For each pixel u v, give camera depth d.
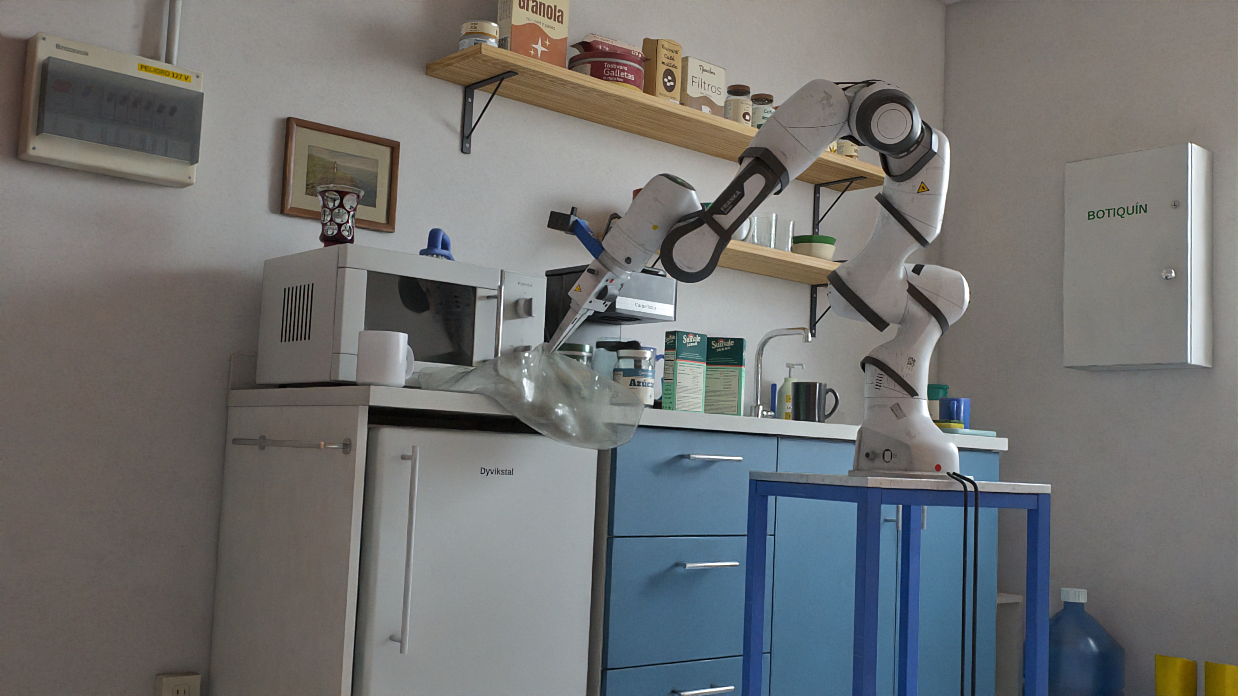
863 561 1.927
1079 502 3.582
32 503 2.153
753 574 2.237
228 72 2.422
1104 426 3.546
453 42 2.779
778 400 3.391
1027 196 3.802
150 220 2.309
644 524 2.387
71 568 2.192
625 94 2.826
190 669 2.328
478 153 2.814
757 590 2.238
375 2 2.649
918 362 2.153
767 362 3.444
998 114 3.907
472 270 2.325
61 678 2.174
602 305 2.231
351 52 2.605
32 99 2.121
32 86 2.123
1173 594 3.353
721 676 2.512
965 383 3.908
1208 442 3.320
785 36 3.548
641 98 2.859
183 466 2.333
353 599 1.985
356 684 2.013
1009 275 3.824
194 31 2.379
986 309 3.875
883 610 2.879
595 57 2.844
